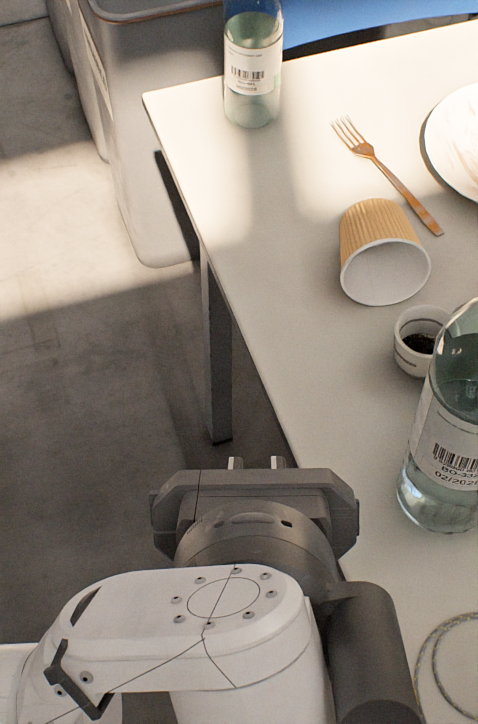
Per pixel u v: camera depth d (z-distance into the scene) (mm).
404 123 1221
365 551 922
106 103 1755
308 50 1687
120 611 446
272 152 1193
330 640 478
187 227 1961
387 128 1216
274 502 556
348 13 1506
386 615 481
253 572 453
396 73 1269
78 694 428
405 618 888
